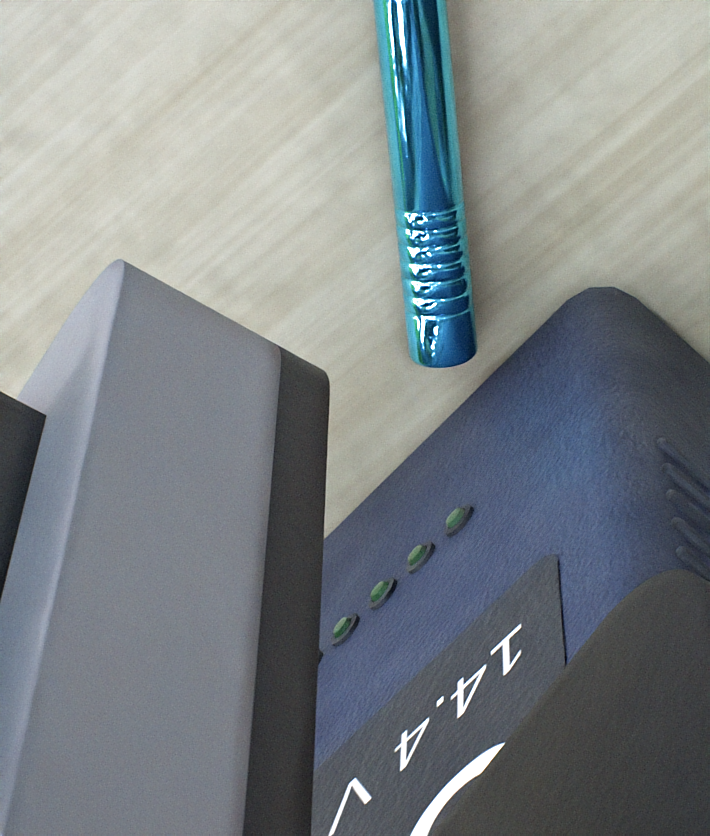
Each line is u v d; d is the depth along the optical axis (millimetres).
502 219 286
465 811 81
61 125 283
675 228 285
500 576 242
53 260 290
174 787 51
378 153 283
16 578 59
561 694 79
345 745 244
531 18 276
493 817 79
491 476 264
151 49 279
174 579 57
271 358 69
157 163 284
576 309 281
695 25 276
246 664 56
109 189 286
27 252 289
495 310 290
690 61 278
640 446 244
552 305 290
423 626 250
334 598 279
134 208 287
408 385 294
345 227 287
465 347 283
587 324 275
